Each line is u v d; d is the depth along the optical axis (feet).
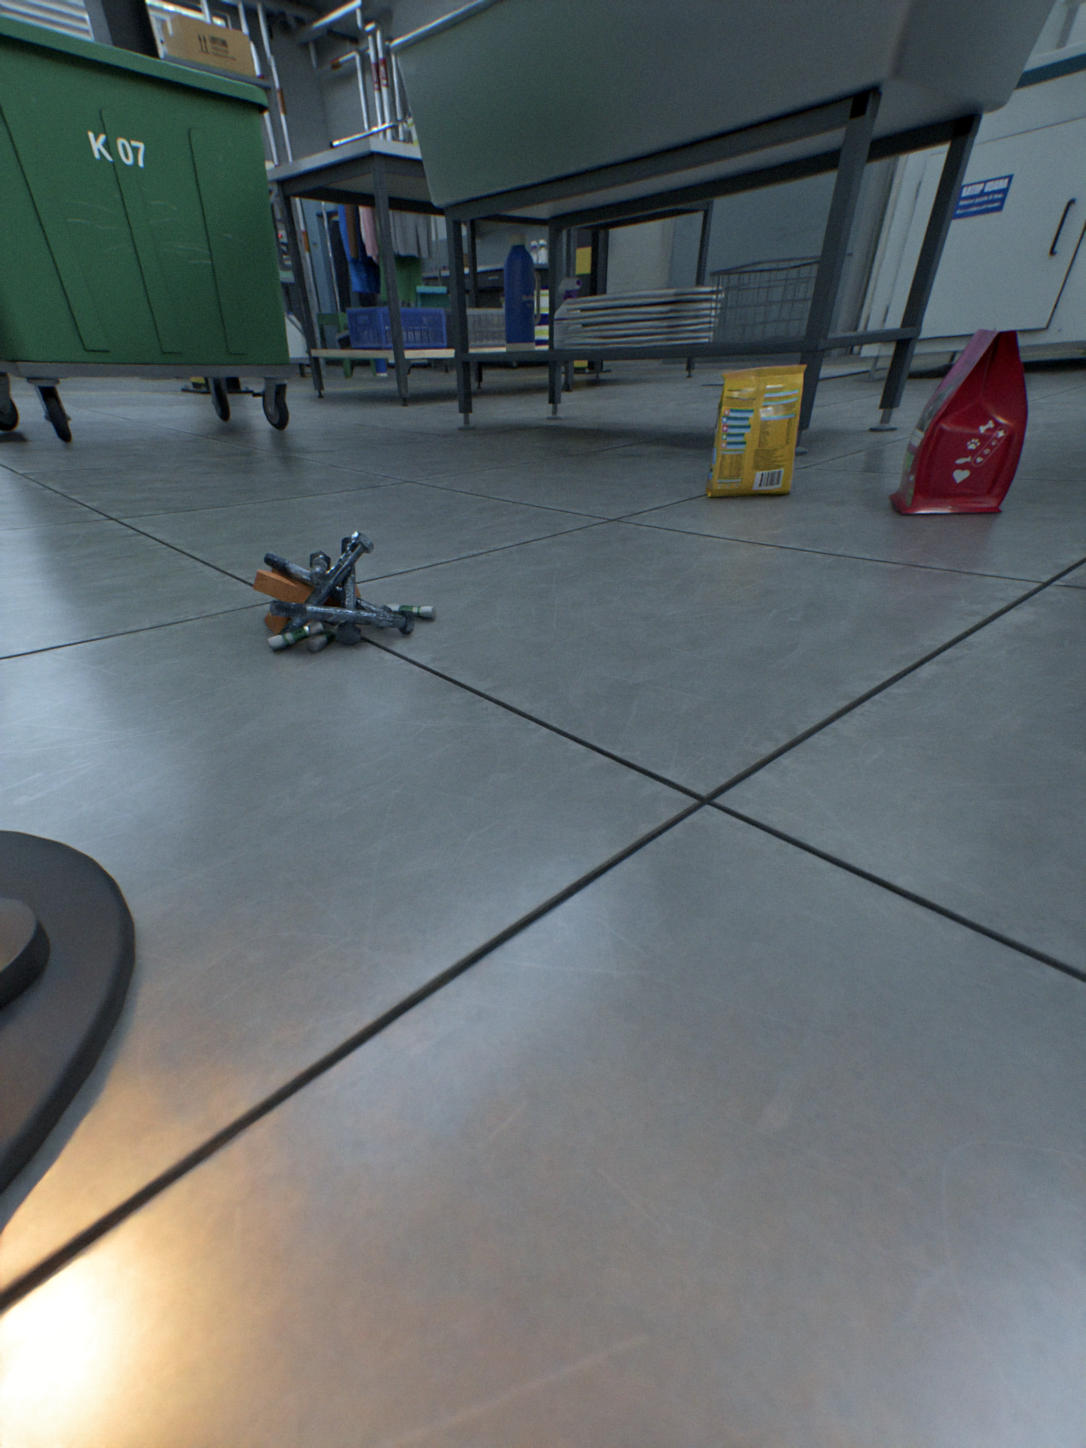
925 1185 0.821
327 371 24.905
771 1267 0.753
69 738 1.783
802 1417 0.665
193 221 6.833
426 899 1.220
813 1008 1.013
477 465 5.804
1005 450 3.427
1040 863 1.282
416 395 13.703
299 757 1.669
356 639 2.289
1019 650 2.094
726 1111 0.885
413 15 25.727
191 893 1.261
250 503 4.482
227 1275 0.762
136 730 1.811
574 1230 0.779
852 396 9.378
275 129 29.605
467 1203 0.803
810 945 1.113
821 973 1.066
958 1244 0.775
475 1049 0.962
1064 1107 0.902
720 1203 0.800
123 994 1.049
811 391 5.321
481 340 12.749
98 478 5.210
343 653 2.248
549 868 1.283
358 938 1.147
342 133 30.175
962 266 10.007
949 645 2.163
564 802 1.469
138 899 1.255
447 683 2.024
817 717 1.773
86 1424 0.681
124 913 1.160
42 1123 0.879
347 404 11.781
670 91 5.281
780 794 1.477
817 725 1.742
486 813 1.442
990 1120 0.884
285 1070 0.951
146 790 1.563
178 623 2.518
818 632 2.282
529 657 2.182
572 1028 0.986
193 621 2.535
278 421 8.109
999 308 9.869
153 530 3.800
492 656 2.198
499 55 6.103
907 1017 1.003
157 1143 0.882
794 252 19.135
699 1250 0.764
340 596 2.411
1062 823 1.381
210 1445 0.663
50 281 6.291
